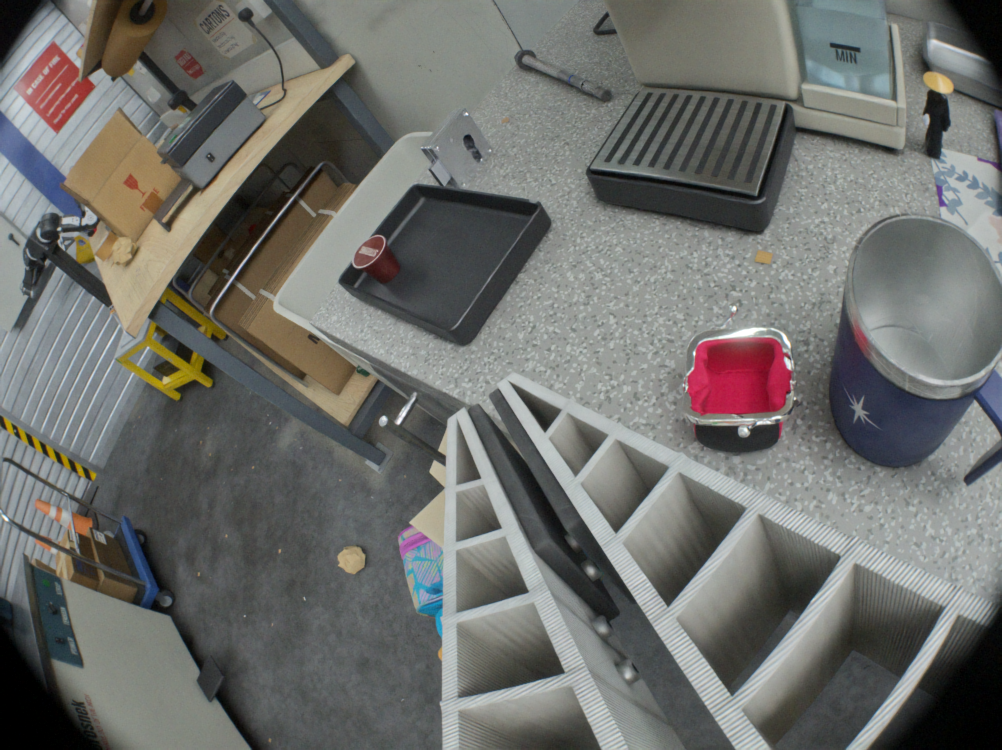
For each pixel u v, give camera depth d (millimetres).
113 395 2597
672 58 351
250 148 999
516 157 479
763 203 288
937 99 224
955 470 180
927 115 242
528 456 59
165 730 873
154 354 2780
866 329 158
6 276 1761
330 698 1191
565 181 429
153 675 1083
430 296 423
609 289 350
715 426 236
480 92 999
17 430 1981
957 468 180
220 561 1671
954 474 180
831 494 217
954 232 153
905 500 191
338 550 1463
